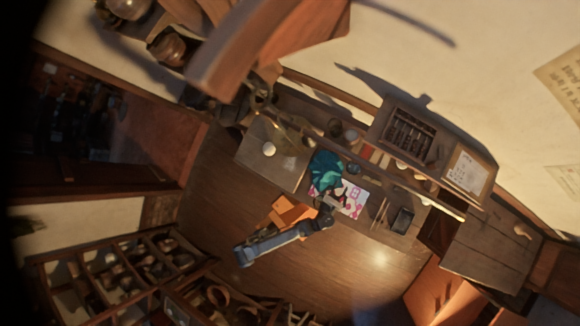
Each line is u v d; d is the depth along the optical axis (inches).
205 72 4.45
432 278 54.70
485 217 30.84
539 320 32.76
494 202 30.95
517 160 17.16
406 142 20.71
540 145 12.27
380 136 20.92
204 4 8.32
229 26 4.53
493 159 20.95
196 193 65.80
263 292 64.03
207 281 55.70
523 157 15.82
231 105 43.07
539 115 9.79
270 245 22.10
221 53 4.52
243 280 64.24
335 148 14.21
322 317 63.55
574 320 21.31
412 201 36.53
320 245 64.90
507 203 32.02
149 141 66.96
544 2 3.67
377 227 35.41
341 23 11.58
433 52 11.81
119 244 35.64
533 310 37.29
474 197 20.79
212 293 53.87
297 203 65.03
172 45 24.09
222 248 64.81
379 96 23.71
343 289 64.12
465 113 16.55
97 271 25.53
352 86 24.69
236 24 4.53
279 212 64.91
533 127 11.29
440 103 17.70
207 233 65.06
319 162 36.04
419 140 21.50
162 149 66.71
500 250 30.50
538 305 36.57
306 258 64.69
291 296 63.99
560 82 6.32
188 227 65.15
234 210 65.47
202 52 4.49
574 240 22.13
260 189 65.78
